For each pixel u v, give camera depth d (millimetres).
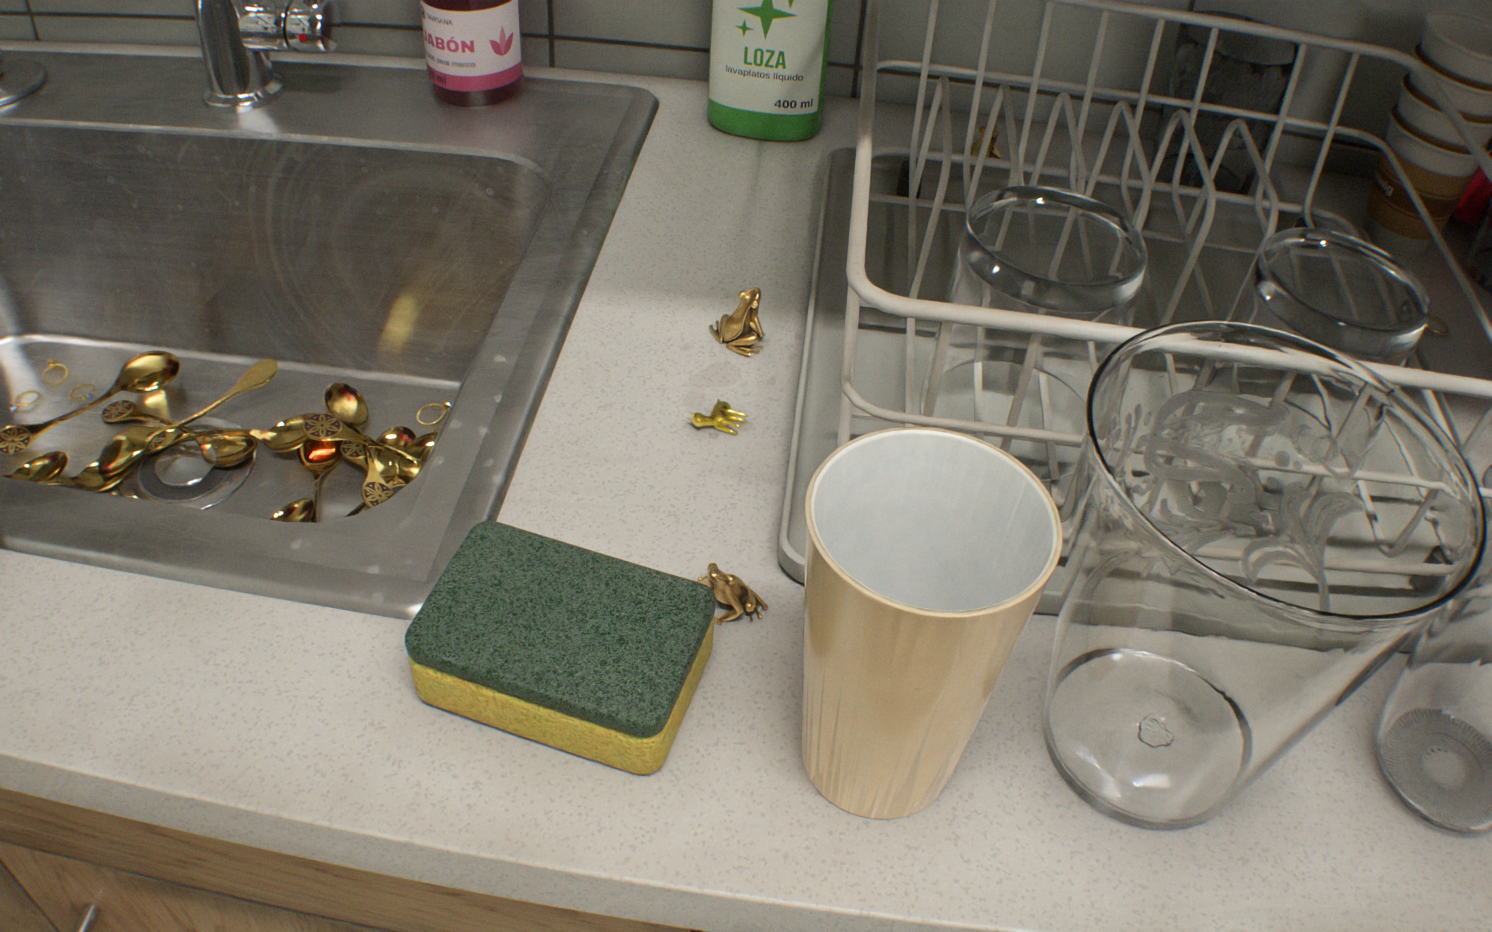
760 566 485
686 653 413
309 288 778
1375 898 387
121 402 780
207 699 424
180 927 591
